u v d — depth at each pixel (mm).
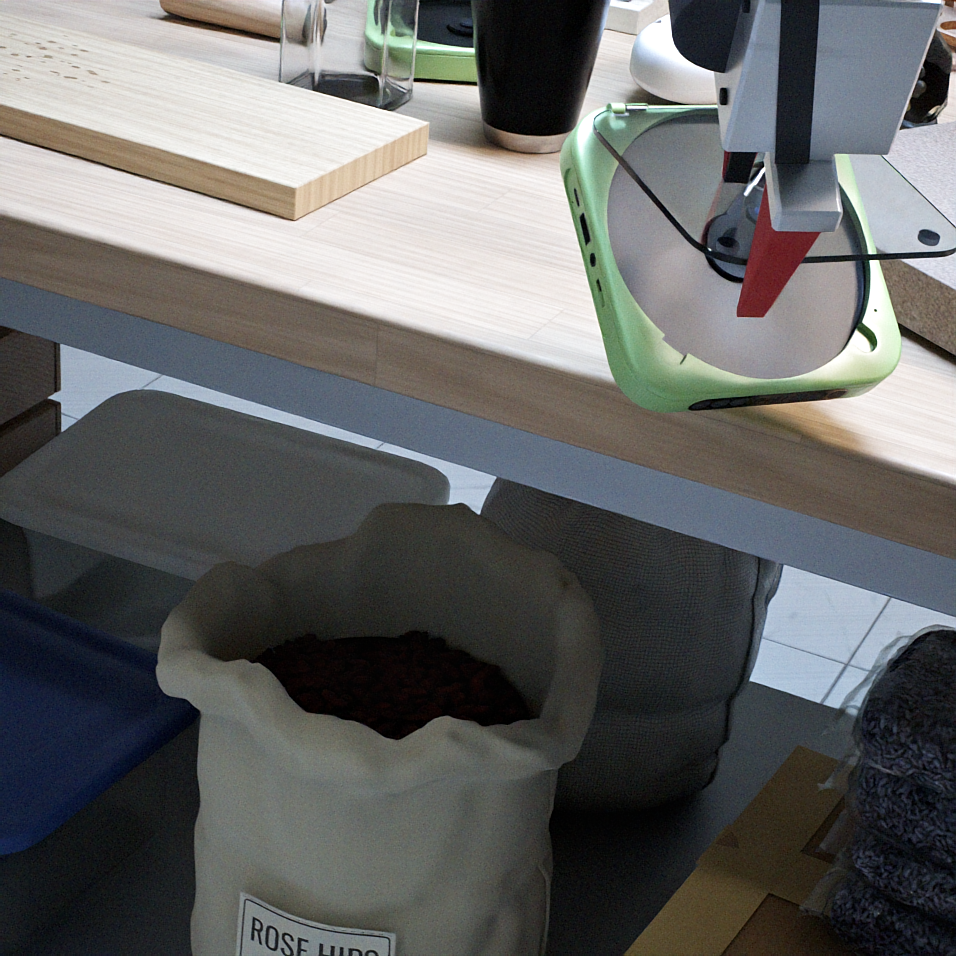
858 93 703
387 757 1277
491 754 1302
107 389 2813
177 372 1165
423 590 1502
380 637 1511
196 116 1185
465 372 1016
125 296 1088
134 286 1083
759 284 804
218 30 1385
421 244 1100
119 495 1863
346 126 1188
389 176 1179
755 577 1646
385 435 1121
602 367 992
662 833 1730
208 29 1385
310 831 1331
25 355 2031
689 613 1614
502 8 1176
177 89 1222
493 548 1480
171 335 1157
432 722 1293
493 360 1006
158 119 1177
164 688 1357
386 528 1483
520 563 1463
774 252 771
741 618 1649
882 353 914
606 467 1069
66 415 2746
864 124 718
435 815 1328
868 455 941
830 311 921
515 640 1480
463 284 1060
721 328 898
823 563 1037
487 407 1018
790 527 1037
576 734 1359
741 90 701
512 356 1001
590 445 1002
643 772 1689
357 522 1853
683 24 700
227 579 1432
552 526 1620
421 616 1512
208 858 1420
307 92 1233
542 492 1640
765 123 717
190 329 1078
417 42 1315
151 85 1226
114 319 1170
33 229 1097
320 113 1203
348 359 1043
